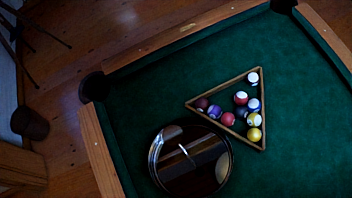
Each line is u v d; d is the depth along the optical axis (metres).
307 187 0.770
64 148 1.863
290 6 1.126
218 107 0.910
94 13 2.444
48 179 1.775
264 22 1.089
